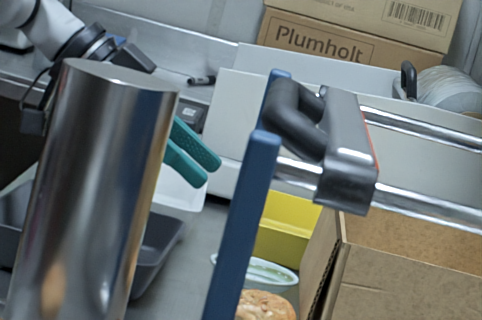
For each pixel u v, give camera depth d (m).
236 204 0.726
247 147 0.723
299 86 0.993
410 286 1.234
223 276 0.731
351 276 1.227
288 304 1.325
